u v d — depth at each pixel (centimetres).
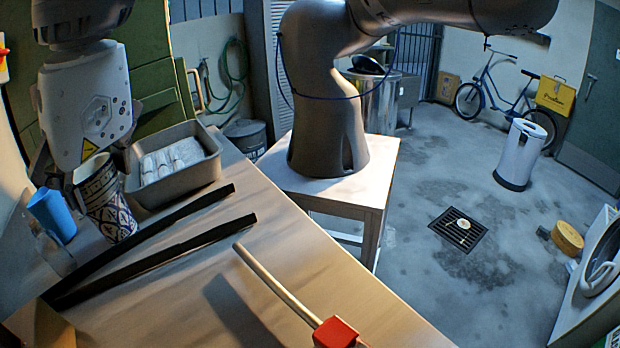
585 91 159.1
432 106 324.0
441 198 163.1
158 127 51.3
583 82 156.1
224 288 22.9
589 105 162.4
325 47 44.4
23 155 24.6
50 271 19.9
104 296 19.7
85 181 17.3
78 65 9.5
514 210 154.7
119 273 20.9
